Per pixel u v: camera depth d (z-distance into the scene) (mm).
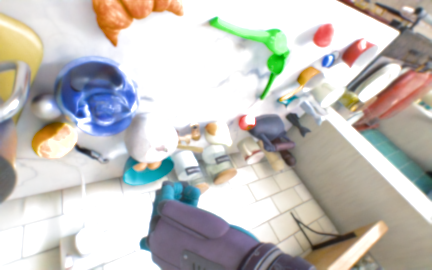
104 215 552
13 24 232
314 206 851
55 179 520
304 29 479
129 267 497
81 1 262
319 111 824
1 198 223
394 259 662
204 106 547
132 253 518
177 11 300
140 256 520
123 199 598
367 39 634
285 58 453
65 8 261
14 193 495
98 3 241
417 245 610
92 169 553
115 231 537
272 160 851
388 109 1231
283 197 823
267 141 691
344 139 754
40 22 261
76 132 428
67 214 524
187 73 432
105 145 500
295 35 481
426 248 594
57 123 370
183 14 312
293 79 632
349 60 619
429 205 639
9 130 204
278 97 681
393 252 662
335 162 790
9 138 201
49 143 348
